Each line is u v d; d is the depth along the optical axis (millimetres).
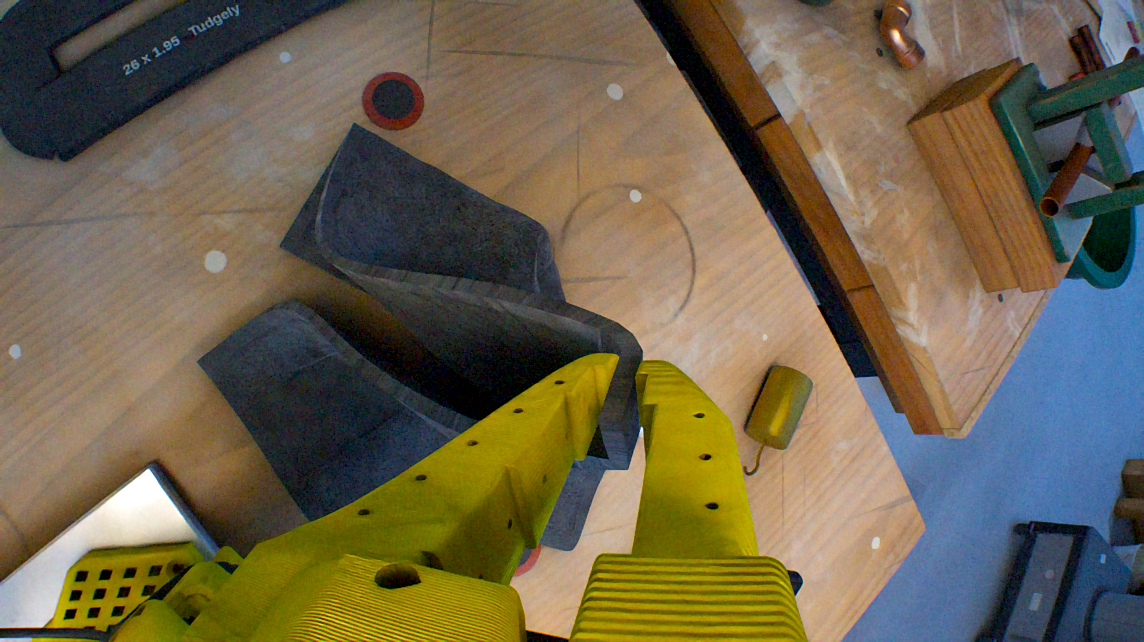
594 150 367
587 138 366
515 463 92
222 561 189
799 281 418
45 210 244
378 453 281
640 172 377
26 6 239
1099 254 1517
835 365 423
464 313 201
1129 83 377
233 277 281
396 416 286
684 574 57
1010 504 1916
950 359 508
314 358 274
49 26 245
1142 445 2494
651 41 393
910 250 500
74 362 245
